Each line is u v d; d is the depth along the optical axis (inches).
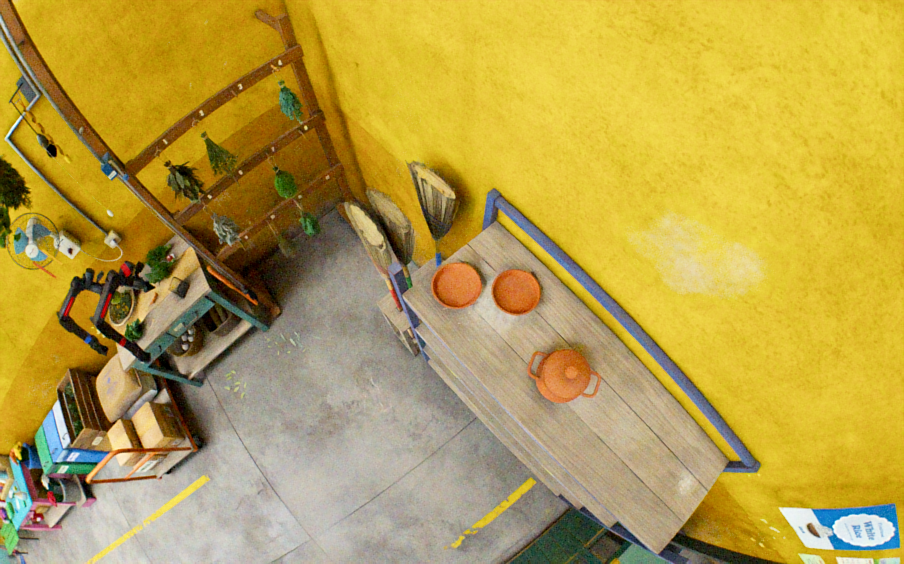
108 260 53.63
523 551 61.33
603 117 21.55
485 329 38.45
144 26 32.17
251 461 74.14
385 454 76.55
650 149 20.01
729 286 20.26
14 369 36.32
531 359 34.13
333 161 70.50
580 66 20.02
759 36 9.15
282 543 64.55
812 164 10.42
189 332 79.68
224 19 42.93
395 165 60.47
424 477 74.12
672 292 26.17
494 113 30.85
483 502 71.12
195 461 72.45
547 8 18.36
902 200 5.47
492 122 32.02
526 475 73.67
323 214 104.53
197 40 42.14
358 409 81.27
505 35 22.92
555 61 21.34
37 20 13.37
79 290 43.03
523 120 28.46
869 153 6.69
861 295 9.85
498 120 31.12
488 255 42.20
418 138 46.61
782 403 19.19
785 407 18.95
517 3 19.75
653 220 23.66
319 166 89.17
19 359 37.74
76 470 55.29
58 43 20.09
